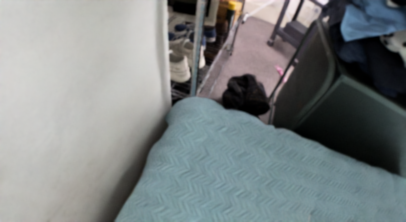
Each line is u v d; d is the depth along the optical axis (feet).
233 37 4.420
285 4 4.173
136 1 0.894
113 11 0.769
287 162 1.268
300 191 1.119
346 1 1.135
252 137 1.390
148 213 0.966
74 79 0.711
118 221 0.977
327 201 1.082
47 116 0.616
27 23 0.397
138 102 1.434
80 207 1.017
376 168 1.327
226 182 1.155
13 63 0.401
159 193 1.059
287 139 1.380
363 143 1.655
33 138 0.565
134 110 1.415
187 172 1.146
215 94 3.962
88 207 1.121
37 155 0.601
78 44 0.656
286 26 4.682
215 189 1.109
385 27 0.846
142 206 1.013
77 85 0.742
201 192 1.074
